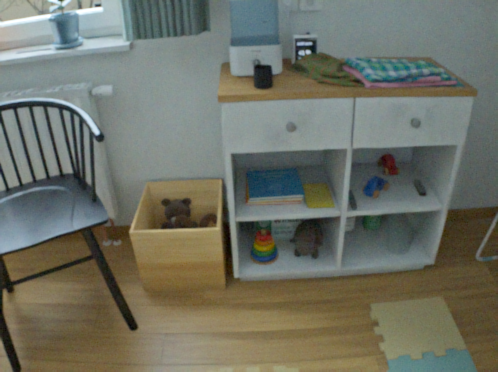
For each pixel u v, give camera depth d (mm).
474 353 1303
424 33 1530
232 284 1700
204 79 1635
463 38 1533
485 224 1914
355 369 1312
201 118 1718
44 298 1656
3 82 1623
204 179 1834
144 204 1743
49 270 1501
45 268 1820
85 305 1622
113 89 1582
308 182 1691
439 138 1323
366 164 1792
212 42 1561
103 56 1582
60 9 1518
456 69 1599
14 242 1236
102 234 2003
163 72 1619
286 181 1636
